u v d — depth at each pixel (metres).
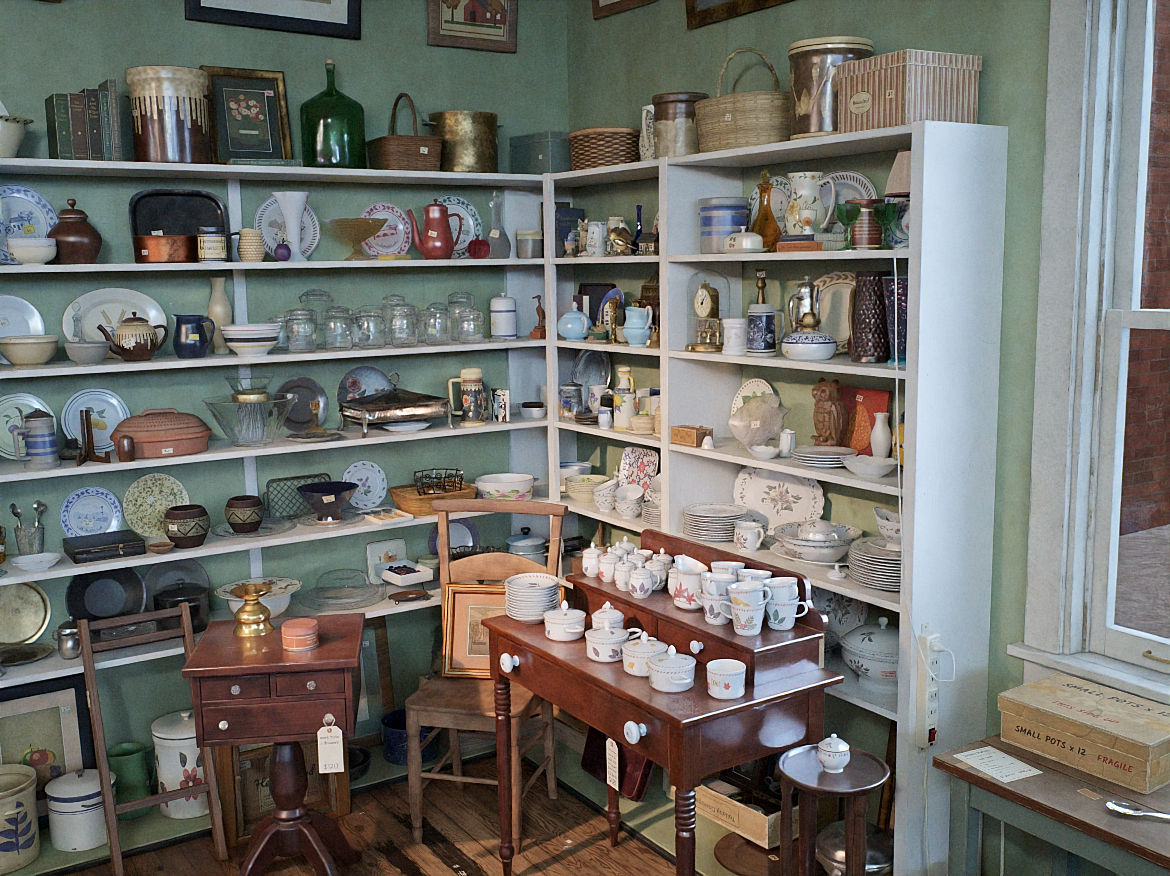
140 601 3.634
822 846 2.970
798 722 2.610
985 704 2.972
